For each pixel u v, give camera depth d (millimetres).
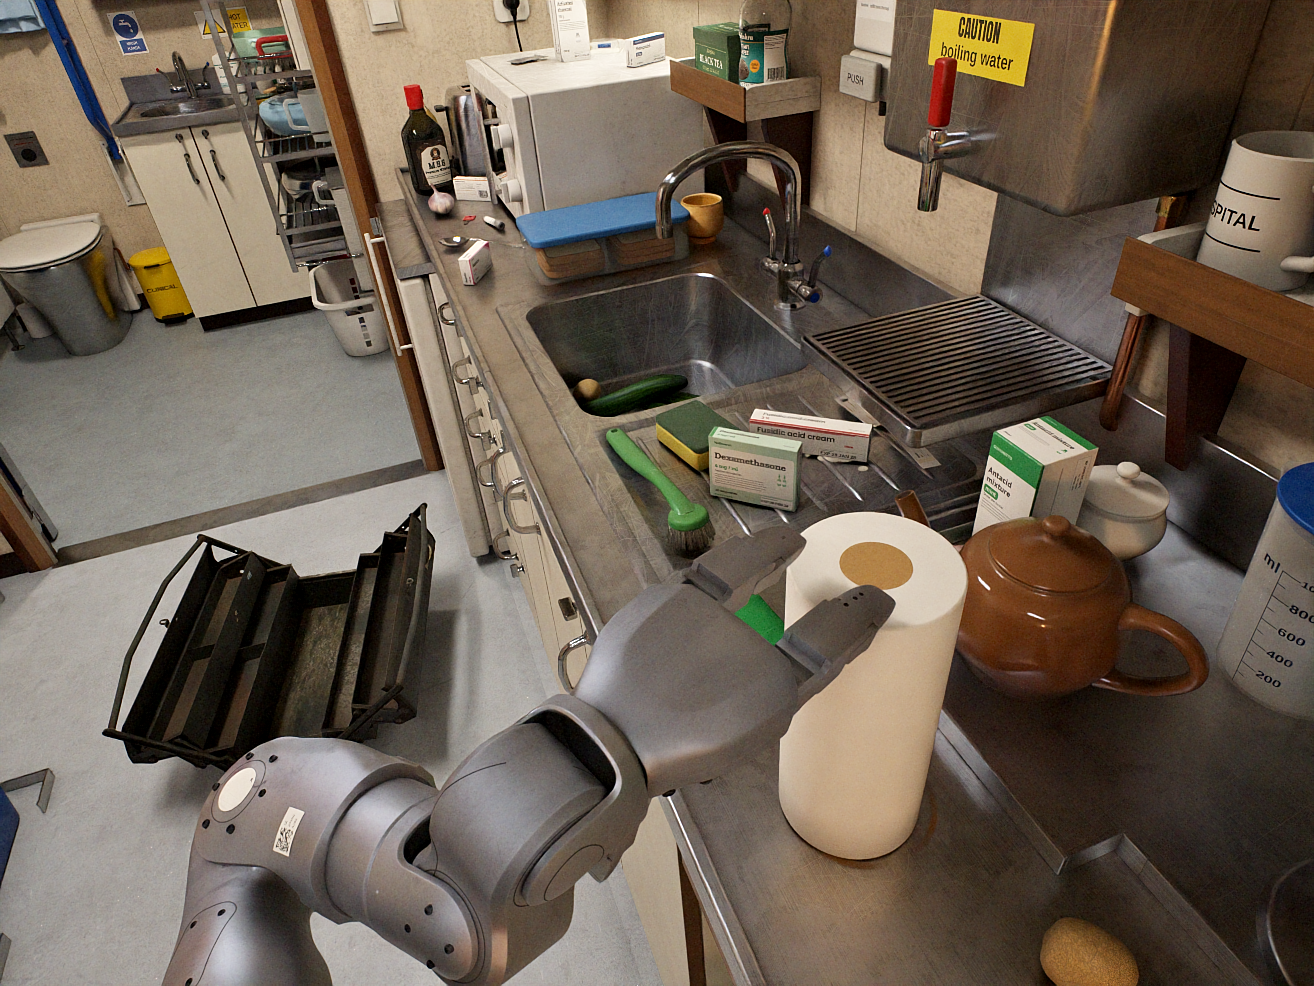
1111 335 840
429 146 1826
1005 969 501
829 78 1221
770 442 844
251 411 2980
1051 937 479
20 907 1519
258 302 3548
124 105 3404
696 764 323
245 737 1646
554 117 1445
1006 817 579
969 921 525
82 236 3288
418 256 1747
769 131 1276
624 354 1443
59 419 3027
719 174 1620
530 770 291
